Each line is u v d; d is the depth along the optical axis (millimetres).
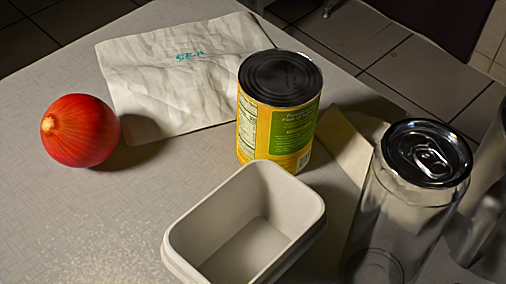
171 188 558
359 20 1918
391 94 1703
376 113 634
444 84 1741
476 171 465
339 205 554
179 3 742
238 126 549
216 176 570
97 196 548
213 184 563
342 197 561
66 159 525
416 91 1716
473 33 1716
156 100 608
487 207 403
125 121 600
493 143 435
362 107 639
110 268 502
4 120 603
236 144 579
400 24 1908
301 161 564
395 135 389
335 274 508
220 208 496
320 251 522
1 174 559
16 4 1893
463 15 1707
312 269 510
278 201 519
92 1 1919
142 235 524
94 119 522
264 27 719
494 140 433
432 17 1803
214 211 491
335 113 592
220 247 516
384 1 1893
